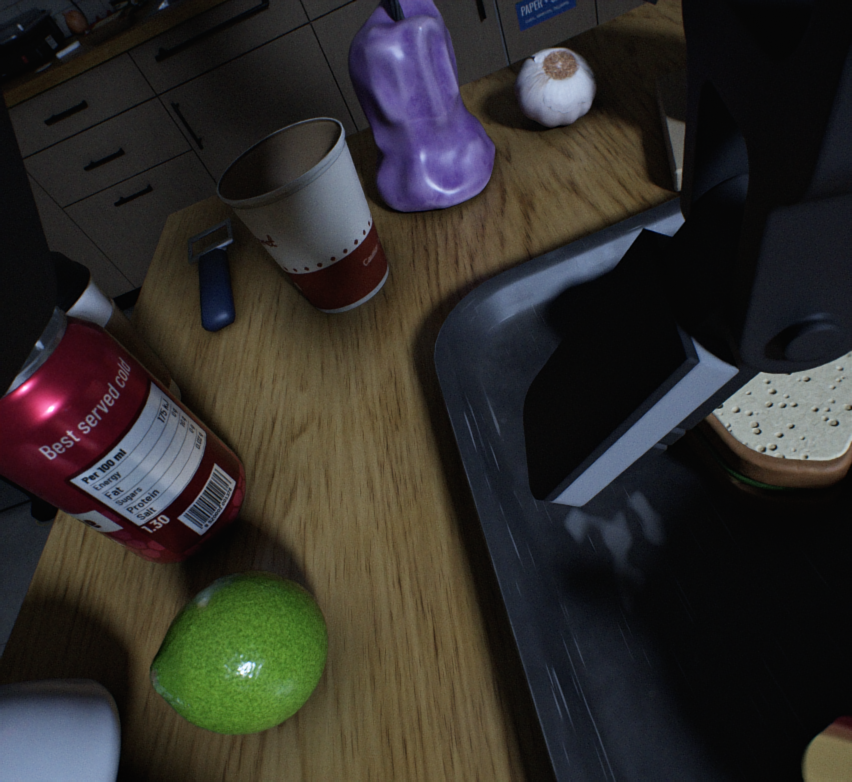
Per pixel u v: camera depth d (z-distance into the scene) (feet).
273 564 0.848
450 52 1.206
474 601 0.706
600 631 0.624
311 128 1.113
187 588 0.876
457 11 6.290
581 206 1.138
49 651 0.892
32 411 0.642
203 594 0.634
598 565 0.670
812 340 0.174
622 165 1.177
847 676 0.528
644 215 0.942
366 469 0.902
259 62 6.397
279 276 1.381
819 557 0.596
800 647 0.553
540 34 6.557
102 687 0.718
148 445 0.749
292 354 1.163
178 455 0.792
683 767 0.527
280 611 0.624
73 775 0.599
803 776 0.359
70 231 7.518
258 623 0.603
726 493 0.671
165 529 0.811
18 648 0.918
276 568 0.842
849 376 0.596
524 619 0.600
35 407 0.643
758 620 0.579
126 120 6.651
